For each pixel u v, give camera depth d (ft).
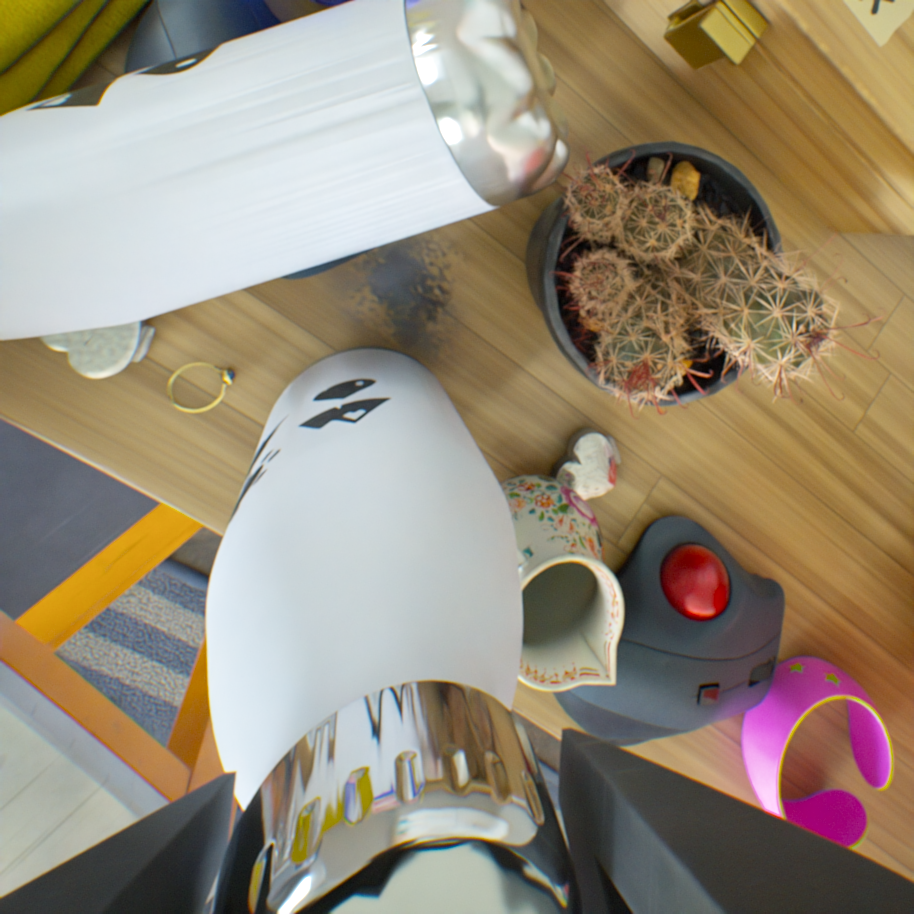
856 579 1.371
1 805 1.034
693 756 1.270
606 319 0.908
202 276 0.730
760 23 0.939
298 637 0.439
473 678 0.411
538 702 1.184
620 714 1.084
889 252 1.388
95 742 1.101
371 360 0.926
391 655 0.408
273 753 0.389
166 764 1.190
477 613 0.469
